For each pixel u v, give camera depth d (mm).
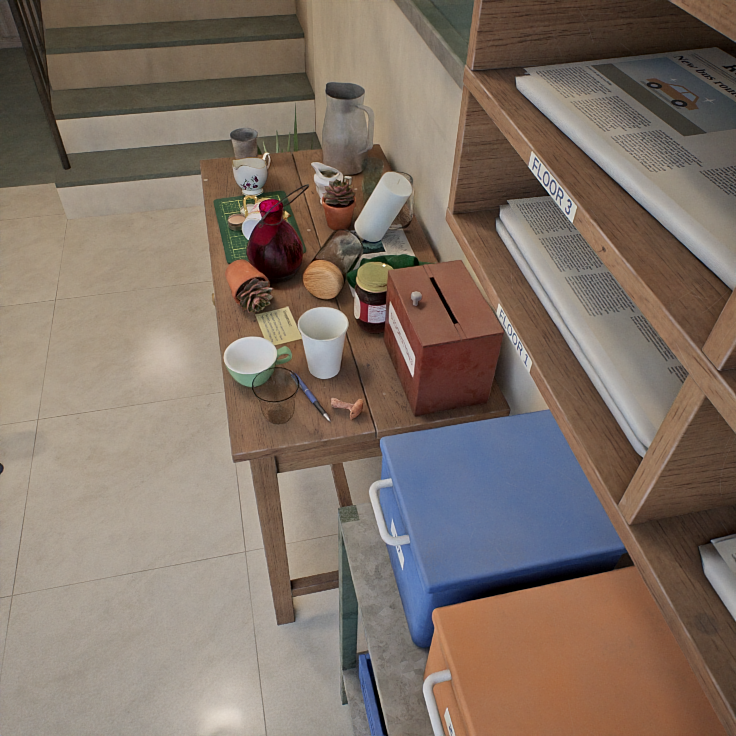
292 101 3022
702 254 361
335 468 1833
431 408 1176
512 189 631
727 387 301
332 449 1231
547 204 607
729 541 384
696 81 504
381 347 1303
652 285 351
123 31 3034
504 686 654
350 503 1756
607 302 512
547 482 823
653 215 392
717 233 364
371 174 1759
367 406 1197
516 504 800
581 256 553
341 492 1780
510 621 700
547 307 535
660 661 674
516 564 745
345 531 975
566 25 530
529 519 786
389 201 1435
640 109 469
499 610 708
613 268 377
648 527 403
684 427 337
